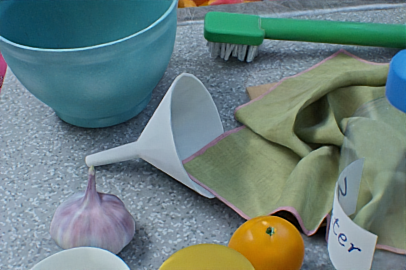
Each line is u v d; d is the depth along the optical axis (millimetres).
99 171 512
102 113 527
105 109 519
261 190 486
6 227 470
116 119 547
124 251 448
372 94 523
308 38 607
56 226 426
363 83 531
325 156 482
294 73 606
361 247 332
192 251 363
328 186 478
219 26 599
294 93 560
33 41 577
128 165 516
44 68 474
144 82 512
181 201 483
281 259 388
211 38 597
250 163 508
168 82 603
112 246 422
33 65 476
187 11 700
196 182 481
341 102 536
